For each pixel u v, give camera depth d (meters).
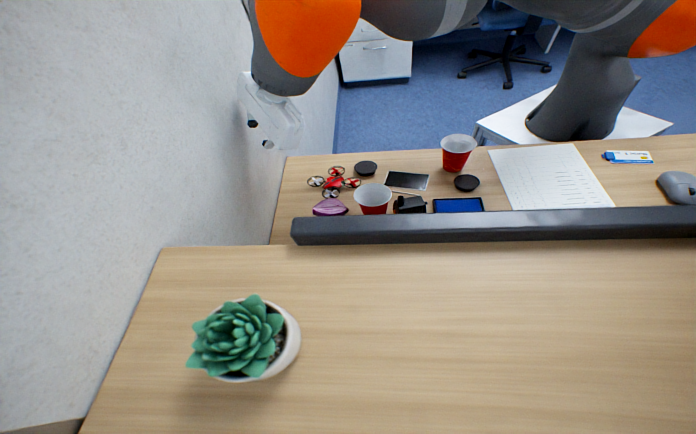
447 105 2.173
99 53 0.357
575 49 0.866
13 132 0.271
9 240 0.263
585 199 0.782
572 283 0.338
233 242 0.636
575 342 0.305
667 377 0.283
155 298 0.382
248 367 0.258
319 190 0.898
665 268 0.337
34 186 0.283
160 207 0.436
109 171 0.359
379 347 0.322
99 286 0.339
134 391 0.323
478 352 0.309
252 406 0.303
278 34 0.438
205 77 0.565
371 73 2.251
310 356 0.324
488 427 0.275
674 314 0.311
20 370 0.269
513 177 0.846
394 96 2.299
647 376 0.285
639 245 0.355
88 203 0.331
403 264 0.373
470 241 0.378
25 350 0.272
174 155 0.471
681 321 0.307
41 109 0.294
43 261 0.287
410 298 0.348
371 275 0.369
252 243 0.725
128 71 0.395
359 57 2.139
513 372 0.296
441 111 2.143
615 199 0.775
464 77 2.315
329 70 1.943
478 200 0.802
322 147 1.600
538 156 0.879
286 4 0.406
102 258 0.344
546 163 0.862
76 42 0.333
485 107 2.117
